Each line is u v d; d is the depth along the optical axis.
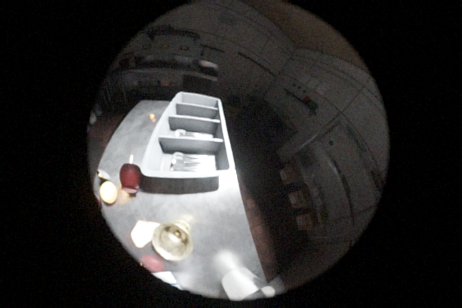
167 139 0.238
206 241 0.164
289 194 1.267
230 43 1.070
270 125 1.780
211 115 0.489
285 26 0.560
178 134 0.322
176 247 0.088
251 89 2.252
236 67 1.618
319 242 0.586
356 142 0.489
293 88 1.570
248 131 2.296
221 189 0.306
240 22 0.637
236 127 2.157
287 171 1.391
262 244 0.752
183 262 0.080
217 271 0.092
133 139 0.212
